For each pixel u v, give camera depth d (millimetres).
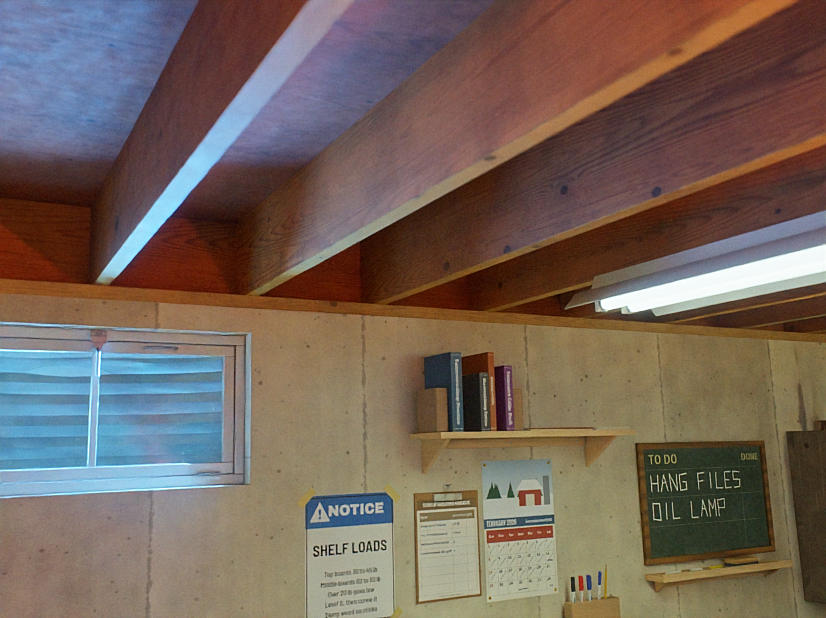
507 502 2632
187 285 2350
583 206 1674
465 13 1293
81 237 2233
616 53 1014
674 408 3050
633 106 1563
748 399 3247
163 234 2340
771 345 3362
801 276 1867
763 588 3121
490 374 2465
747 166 1340
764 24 1314
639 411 2965
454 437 2356
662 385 3039
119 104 1599
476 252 2021
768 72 1302
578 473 2789
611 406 2905
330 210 1804
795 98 1256
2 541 1944
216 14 1139
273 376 2322
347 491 2376
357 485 2394
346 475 2382
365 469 2414
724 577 3018
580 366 2866
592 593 2738
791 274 1768
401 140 1518
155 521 2112
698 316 2952
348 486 2380
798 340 3454
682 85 1458
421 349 2569
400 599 2404
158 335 2236
